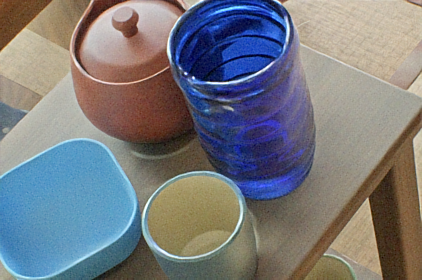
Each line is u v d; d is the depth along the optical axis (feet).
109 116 2.372
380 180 2.379
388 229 2.770
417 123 2.412
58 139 2.600
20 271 2.314
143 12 2.406
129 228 2.216
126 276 2.321
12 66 4.940
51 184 2.449
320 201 2.326
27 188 2.429
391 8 4.631
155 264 2.323
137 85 2.295
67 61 4.880
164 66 2.323
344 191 2.328
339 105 2.472
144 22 2.382
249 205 2.361
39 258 2.374
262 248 2.288
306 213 2.316
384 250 2.891
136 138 2.406
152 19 2.386
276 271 2.247
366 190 2.340
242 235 2.053
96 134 2.583
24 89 4.772
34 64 4.916
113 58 2.344
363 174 2.344
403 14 4.595
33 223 2.435
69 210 2.439
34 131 2.632
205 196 2.198
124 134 2.400
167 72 2.299
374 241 3.964
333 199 2.322
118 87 2.303
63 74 4.837
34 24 4.933
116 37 2.372
